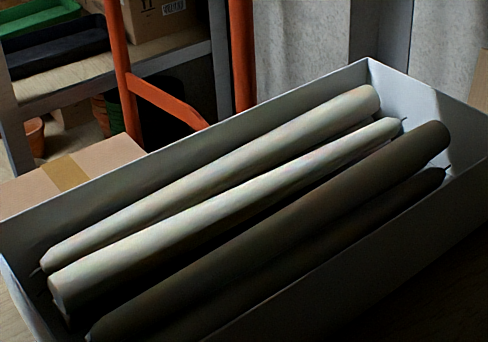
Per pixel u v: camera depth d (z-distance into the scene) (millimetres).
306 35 1022
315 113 390
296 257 322
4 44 1163
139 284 318
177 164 362
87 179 916
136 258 300
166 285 288
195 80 1430
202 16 1287
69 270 289
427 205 308
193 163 370
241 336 257
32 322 284
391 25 501
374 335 308
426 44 812
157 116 1273
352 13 488
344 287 293
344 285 292
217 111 1270
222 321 297
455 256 348
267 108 387
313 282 273
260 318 260
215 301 299
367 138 380
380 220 350
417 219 308
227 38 1197
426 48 815
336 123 392
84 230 323
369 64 427
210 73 1318
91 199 335
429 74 828
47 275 339
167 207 338
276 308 264
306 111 412
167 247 308
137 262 300
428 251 334
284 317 271
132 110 1008
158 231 310
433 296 326
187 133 1352
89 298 289
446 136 371
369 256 294
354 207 366
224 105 1272
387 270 313
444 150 402
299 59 1064
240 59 648
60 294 281
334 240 333
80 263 292
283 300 264
